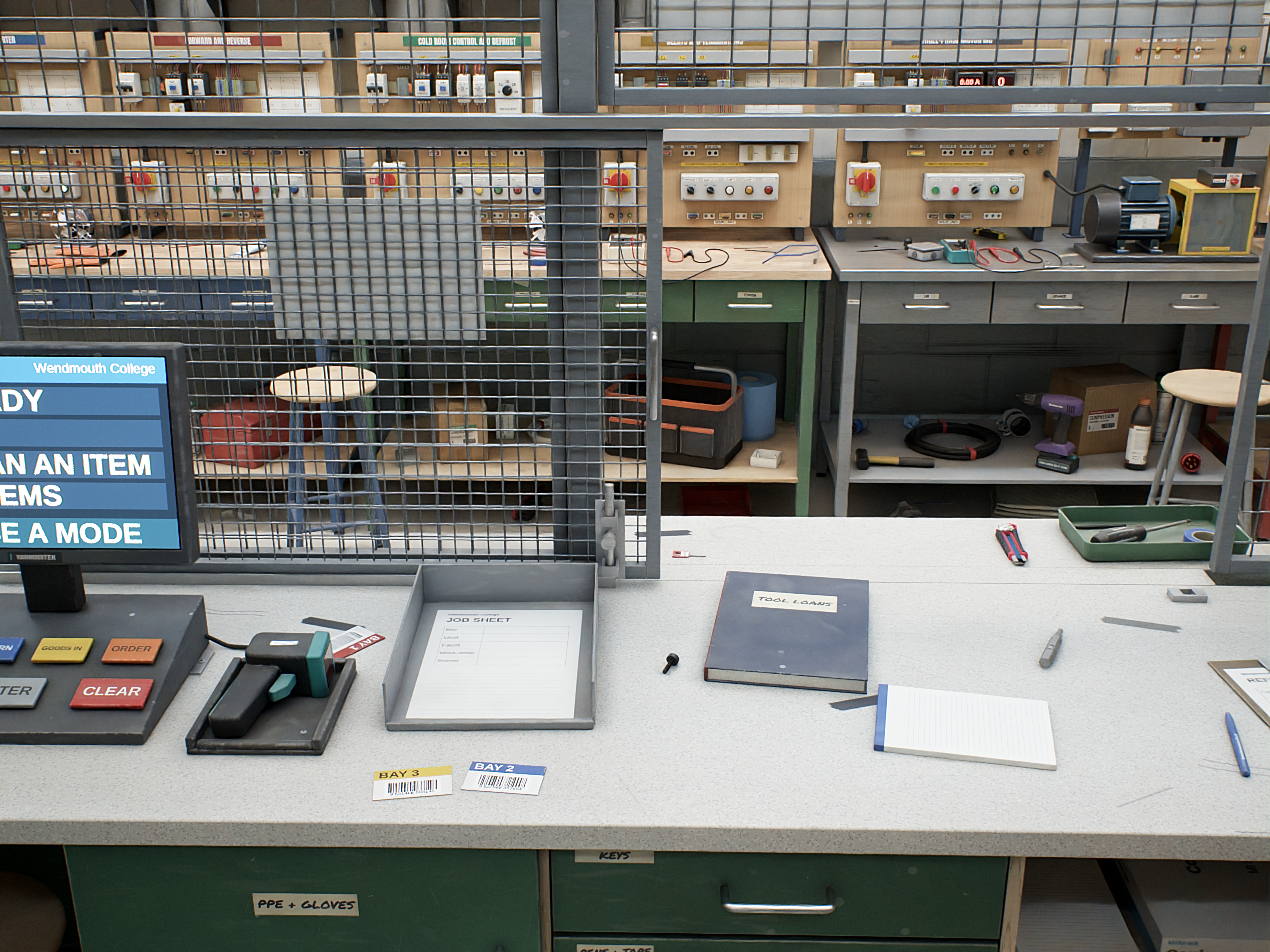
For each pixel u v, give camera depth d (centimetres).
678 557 217.3
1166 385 398.4
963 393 495.5
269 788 159.0
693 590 206.5
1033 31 183.2
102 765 163.7
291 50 431.0
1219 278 411.0
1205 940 169.1
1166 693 178.2
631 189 438.4
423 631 193.8
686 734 169.3
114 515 178.5
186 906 159.0
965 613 199.3
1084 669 184.0
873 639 192.0
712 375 495.5
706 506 475.0
